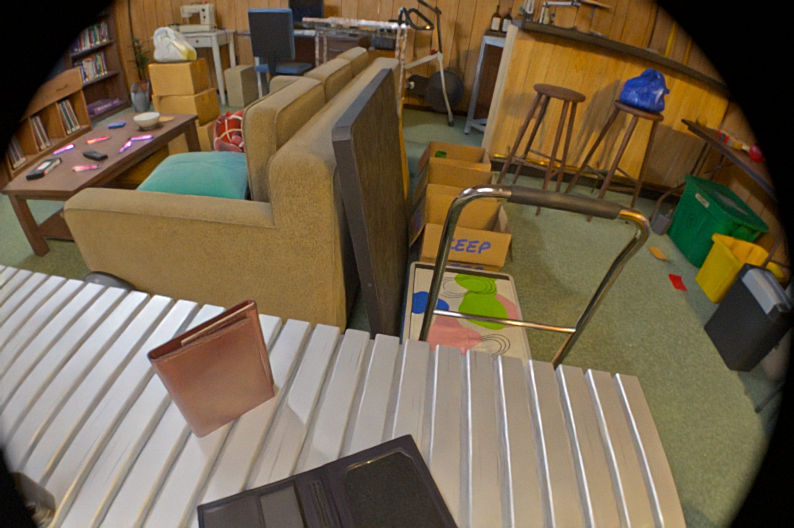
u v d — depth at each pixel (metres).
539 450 0.330
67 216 0.930
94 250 0.998
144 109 3.544
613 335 1.550
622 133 2.472
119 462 0.277
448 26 3.429
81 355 0.351
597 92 2.316
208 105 2.324
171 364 0.237
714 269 1.796
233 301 1.080
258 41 3.017
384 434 0.334
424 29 2.283
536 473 0.303
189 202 0.935
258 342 0.283
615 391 0.374
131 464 0.286
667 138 2.429
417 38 3.545
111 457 0.279
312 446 0.308
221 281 1.026
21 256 1.637
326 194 0.816
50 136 2.740
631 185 2.738
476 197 0.614
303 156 0.812
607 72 2.215
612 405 0.361
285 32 2.934
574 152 2.630
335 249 0.939
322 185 0.800
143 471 0.275
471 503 0.282
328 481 0.281
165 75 2.089
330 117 1.048
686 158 2.496
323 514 0.264
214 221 0.902
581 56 2.180
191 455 0.291
